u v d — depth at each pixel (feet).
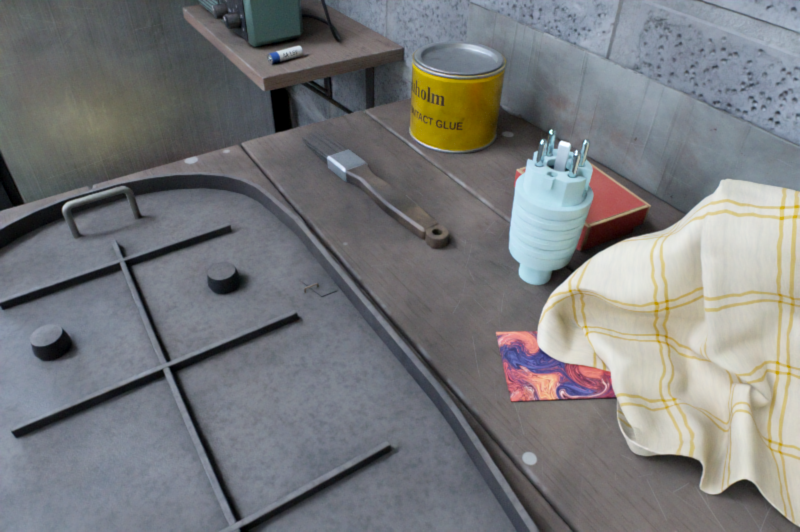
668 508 0.975
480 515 0.945
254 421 1.075
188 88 3.541
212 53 3.499
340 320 1.281
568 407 1.135
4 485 0.957
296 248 1.472
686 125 1.553
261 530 0.917
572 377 1.186
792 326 1.021
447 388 1.168
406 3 2.514
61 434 1.039
